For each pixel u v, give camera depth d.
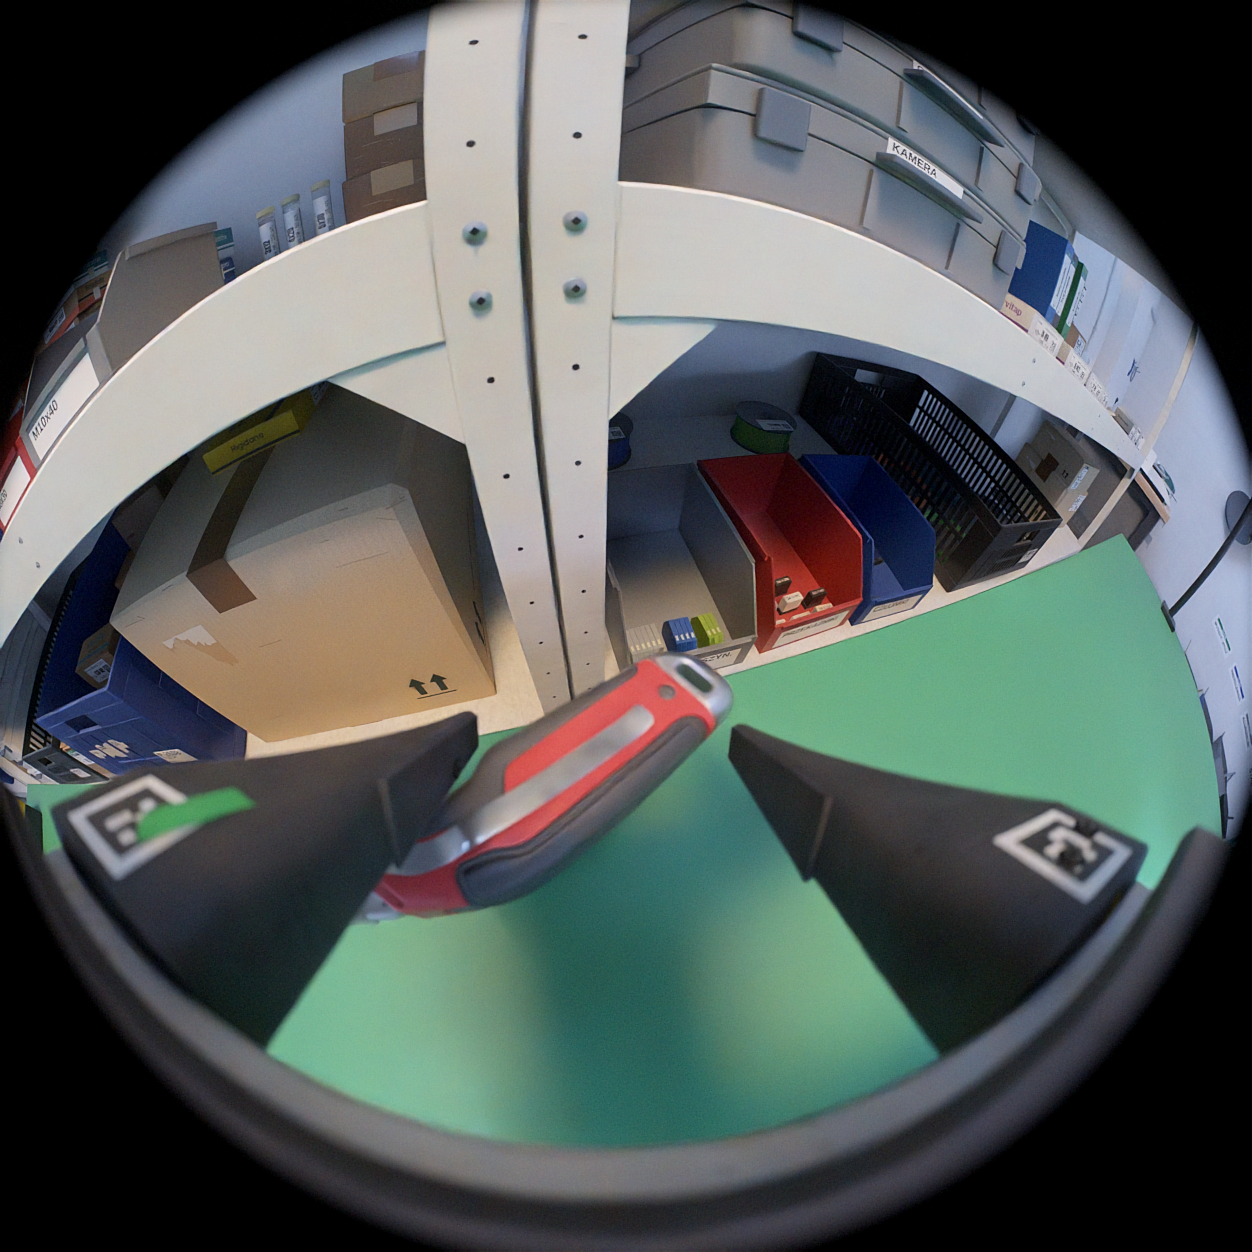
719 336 0.690
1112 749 0.156
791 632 0.496
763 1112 0.076
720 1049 0.099
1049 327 0.158
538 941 0.125
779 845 0.148
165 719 0.250
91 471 0.059
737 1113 0.078
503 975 0.116
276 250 0.228
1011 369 0.174
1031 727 0.173
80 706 0.148
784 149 0.083
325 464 0.243
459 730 0.093
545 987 0.115
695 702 0.109
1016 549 0.547
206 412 0.090
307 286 0.077
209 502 0.229
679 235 0.105
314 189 0.180
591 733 0.101
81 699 0.146
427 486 0.298
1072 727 0.171
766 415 0.756
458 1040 0.096
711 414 0.858
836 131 0.066
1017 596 0.233
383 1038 0.089
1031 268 0.278
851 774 0.065
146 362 0.053
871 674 0.192
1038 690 0.188
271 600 0.244
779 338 0.711
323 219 0.227
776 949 0.124
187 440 0.092
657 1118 0.079
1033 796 0.149
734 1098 0.083
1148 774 0.134
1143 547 1.141
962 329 0.148
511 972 0.117
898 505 0.557
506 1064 0.092
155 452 0.084
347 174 0.166
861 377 0.829
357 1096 0.063
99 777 0.264
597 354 0.145
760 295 0.132
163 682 0.258
